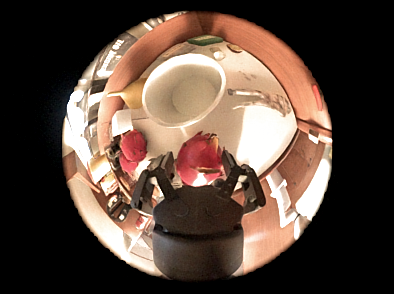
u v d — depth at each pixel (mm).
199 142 128
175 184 225
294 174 277
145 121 213
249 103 127
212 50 71
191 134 196
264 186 679
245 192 77
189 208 53
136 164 256
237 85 130
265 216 292
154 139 226
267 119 137
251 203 53
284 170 531
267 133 148
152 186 89
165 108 145
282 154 144
